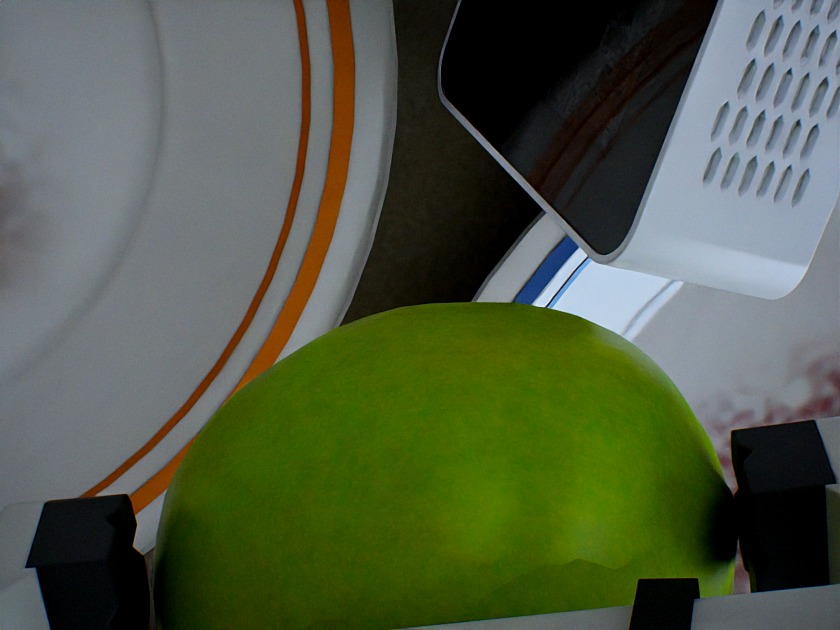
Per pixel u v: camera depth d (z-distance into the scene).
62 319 0.358
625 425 0.232
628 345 0.248
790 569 0.232
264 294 0.358
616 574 0.225
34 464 0.362
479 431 0.227
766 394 0.412
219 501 0.237
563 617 0.196
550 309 0.254
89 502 0.244
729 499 0.239
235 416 0.245
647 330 0.397
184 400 0.362
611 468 0.228
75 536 0.237
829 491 0.227
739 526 0.246
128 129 0.348
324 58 0.342
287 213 0.353
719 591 0.241
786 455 0.234
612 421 0.231
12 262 0.352
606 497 0.226
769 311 0.404
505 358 0.234
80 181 0.349
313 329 0.362
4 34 0.335
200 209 0.354
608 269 0.380
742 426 0.413
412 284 0.383
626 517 0.227
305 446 0.233
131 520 0.248
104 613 0.235
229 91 0.346
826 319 0.409
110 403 0.362
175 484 0.249
